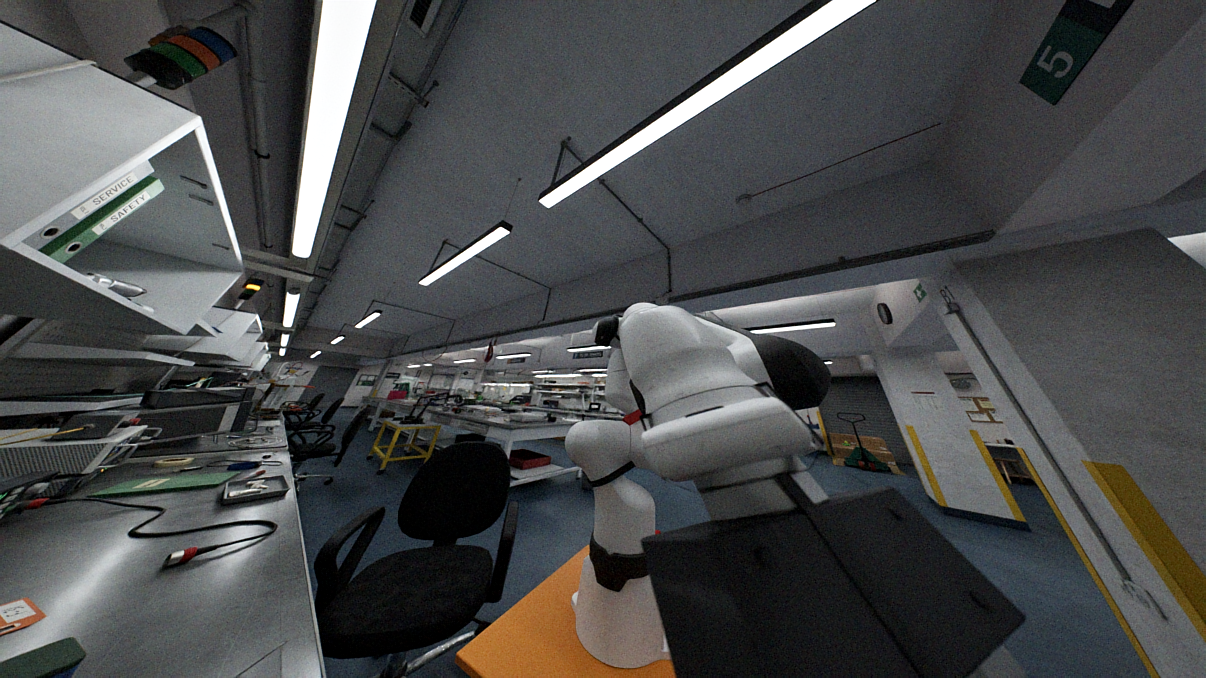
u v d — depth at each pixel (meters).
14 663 0.265
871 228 1.523
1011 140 1.002
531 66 1.159
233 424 1.308
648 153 1.539
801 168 1.582
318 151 0.629
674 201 1.898
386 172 1.778
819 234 1.688
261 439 1.387
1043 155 0.908
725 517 0.124
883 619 0.085
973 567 0.111
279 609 0.372
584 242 2.463
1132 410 0.892
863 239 1.525
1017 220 1.112
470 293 3.917
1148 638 0.888
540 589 0.469
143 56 0.535
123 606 0.363
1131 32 0.636
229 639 0.326
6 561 0.435
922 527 0.120
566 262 2.851
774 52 0.682
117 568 0.433
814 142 1.424
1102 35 0.681
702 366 0.173
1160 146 0.789
